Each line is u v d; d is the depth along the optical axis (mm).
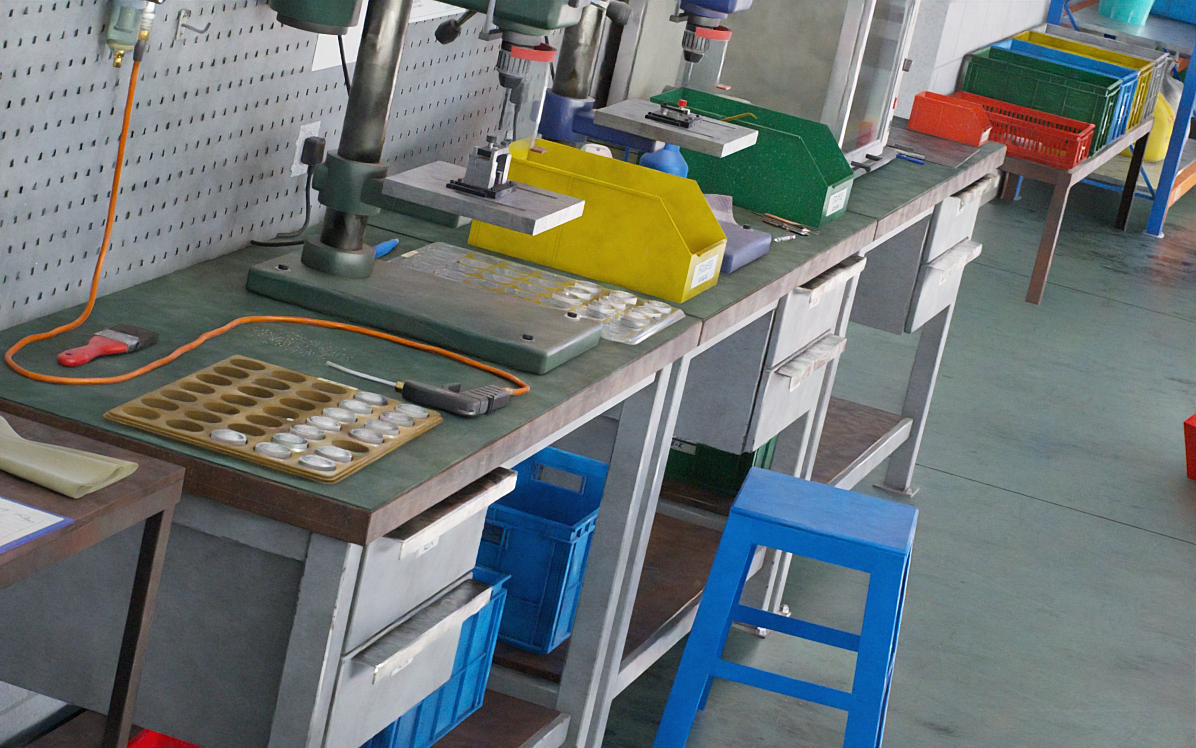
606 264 5269
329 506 3862
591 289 5137
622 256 5259
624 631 5349
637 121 5549
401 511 3955
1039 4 11617
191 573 4009
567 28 5651
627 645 5634
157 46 4466
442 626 4200
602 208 5257
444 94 5654
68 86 4236
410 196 4644
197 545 4001
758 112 6306
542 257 5297
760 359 5858
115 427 3944
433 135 5657
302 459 3923
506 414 4380
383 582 4035
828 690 5537
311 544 3904
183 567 4011
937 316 7575
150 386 4144
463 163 5854
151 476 3790
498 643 5502
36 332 4271
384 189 4653
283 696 3943
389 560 4033
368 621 4020
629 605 5333
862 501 5733
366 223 4791
